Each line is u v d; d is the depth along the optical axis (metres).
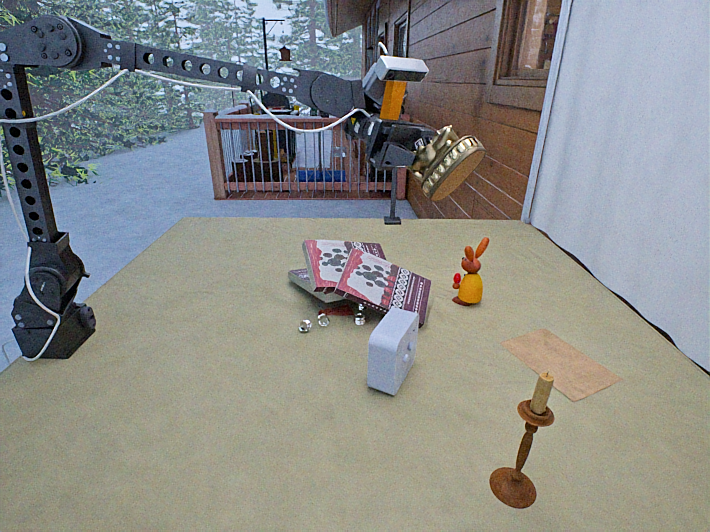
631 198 0.926
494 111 2.115
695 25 0.741
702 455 0.549
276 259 1.142
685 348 0.759
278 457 0.547
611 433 0.587
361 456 0.550
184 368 0.711
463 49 2.602
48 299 0.681
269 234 1.321
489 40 2.158
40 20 0.513
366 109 0.679
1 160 0.585
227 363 0.726
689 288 0.769
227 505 0.482
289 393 0.659
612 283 0.992
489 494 0.499
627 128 0.942
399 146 0.620
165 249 1.198
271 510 0.478
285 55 7.238
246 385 0.675
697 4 0.734
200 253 1.174
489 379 0.695
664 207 0.828
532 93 1.662
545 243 1.281
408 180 4.674
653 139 0.856
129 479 0.510
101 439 0.566
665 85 0.820
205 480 0.512
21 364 0.710
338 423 0.603
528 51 2.004
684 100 0.774
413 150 0.655
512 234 1.351
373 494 0.499
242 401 0.641
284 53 7.222
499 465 0.538
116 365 0.714
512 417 0.616
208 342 0.782
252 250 1.198
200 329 0.822
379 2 7.735
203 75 0.603
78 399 0.636
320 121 4.301
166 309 0.890
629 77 0.933
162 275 1.042
